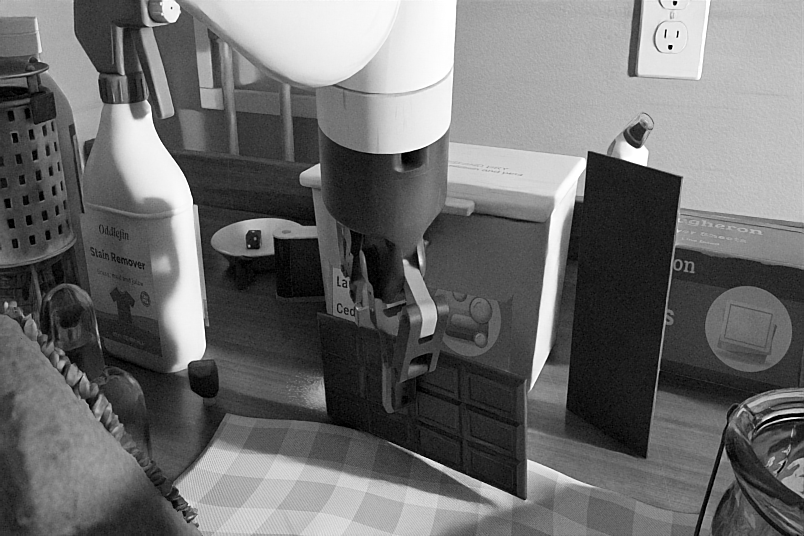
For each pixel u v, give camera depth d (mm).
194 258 608
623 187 481
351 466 503
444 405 475
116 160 569
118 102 562
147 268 580
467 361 456
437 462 498
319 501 472
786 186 797
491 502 470
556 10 835
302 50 257
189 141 1089
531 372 569
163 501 385
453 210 515
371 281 433
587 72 842
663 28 791
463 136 922
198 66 1029
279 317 702
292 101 988
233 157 960
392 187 387
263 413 561
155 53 553
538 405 568
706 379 594
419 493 478
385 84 356
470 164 596
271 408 567
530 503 469
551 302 591
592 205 505
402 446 515
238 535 446
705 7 771
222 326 687
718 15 774
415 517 459
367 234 405
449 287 556
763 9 756
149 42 549
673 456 512
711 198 831
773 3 751
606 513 456
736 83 786
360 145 376
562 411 561
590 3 819
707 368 591
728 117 799
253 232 829
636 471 498
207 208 985
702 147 818
